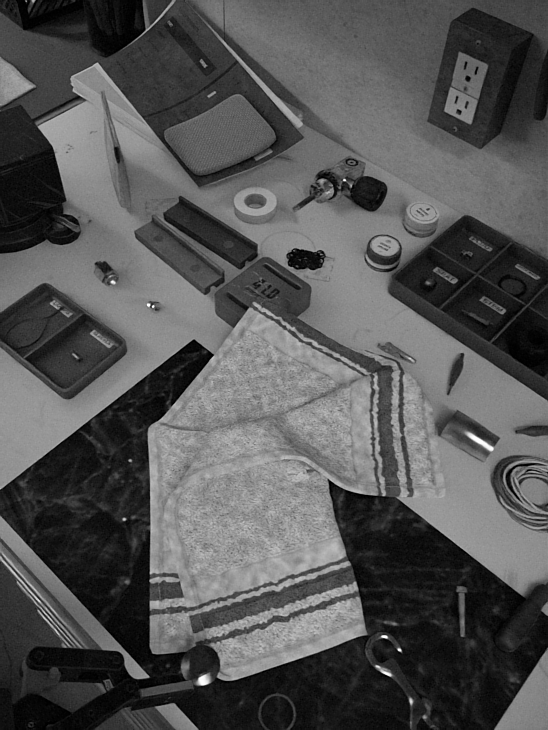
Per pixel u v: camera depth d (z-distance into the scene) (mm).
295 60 938
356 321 784
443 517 649
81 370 728
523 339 732
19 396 711
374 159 945
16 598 1504
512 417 716
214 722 542
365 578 612
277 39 938
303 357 738
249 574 603
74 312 771
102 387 721
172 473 661
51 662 434
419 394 714
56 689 1401
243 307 762
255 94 938
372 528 639
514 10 699
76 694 1397
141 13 1045
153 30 1013
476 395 730
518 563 626
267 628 577
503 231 868
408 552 627
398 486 661
